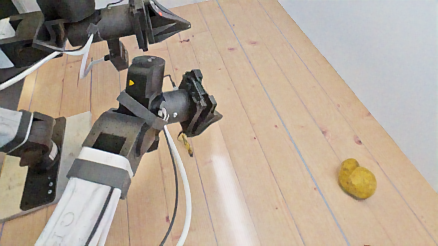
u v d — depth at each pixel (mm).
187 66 890
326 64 900
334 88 829
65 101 788
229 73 869
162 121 399
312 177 639
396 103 674
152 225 566
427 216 583
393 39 645
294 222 572
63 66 886
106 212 284
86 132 700
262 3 1153
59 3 372
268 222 572
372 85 739
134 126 364
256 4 1148
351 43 784
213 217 578
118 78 851
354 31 763
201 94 471
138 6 411
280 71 877
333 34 854
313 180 634
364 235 557
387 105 703
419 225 571
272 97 803
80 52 393
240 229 563
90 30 405
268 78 855
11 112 539
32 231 557
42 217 575
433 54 560
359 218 579
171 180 631
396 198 608
